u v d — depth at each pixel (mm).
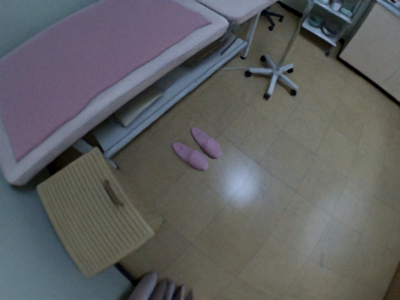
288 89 1519
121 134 877
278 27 2066
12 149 351
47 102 490
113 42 714
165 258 674
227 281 634
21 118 424
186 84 1148
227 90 1421
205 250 738
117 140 852
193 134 1144
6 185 328
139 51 704
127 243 356
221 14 977
